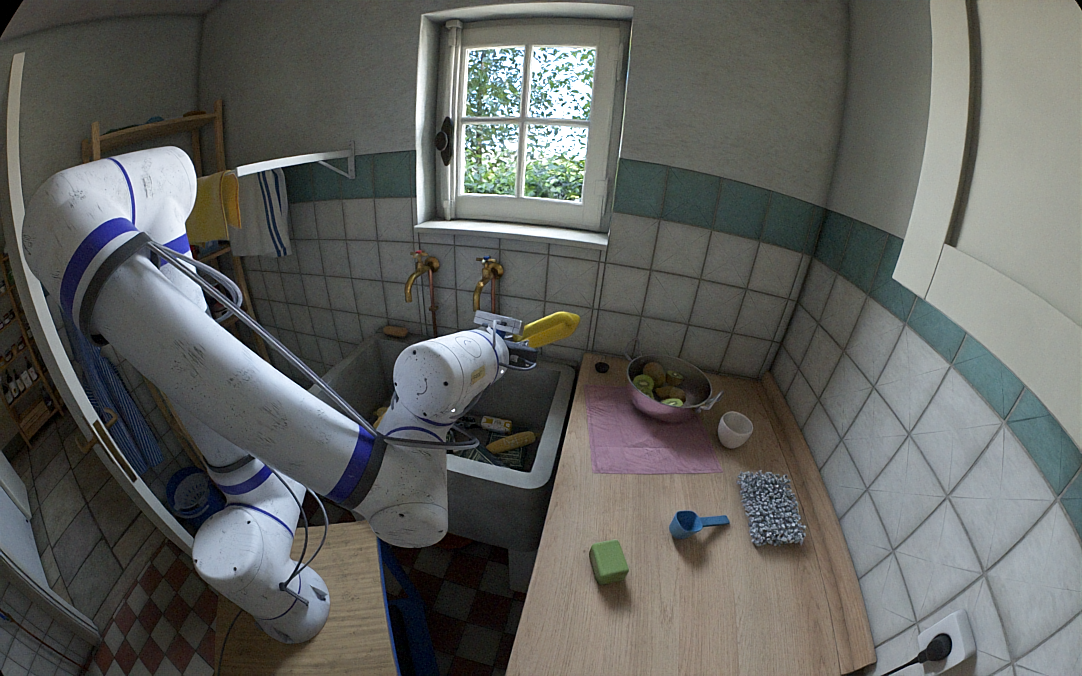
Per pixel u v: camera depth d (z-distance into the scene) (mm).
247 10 606
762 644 392
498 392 1219
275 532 464
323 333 1363
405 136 885
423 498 373
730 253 895
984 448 228
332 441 320
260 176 812
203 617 747
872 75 432
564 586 511
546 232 997
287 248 1015
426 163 983
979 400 255
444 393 413
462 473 751
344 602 559
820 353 760
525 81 845
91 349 592
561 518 630
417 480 387
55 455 812
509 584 1268
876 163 505
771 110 663
